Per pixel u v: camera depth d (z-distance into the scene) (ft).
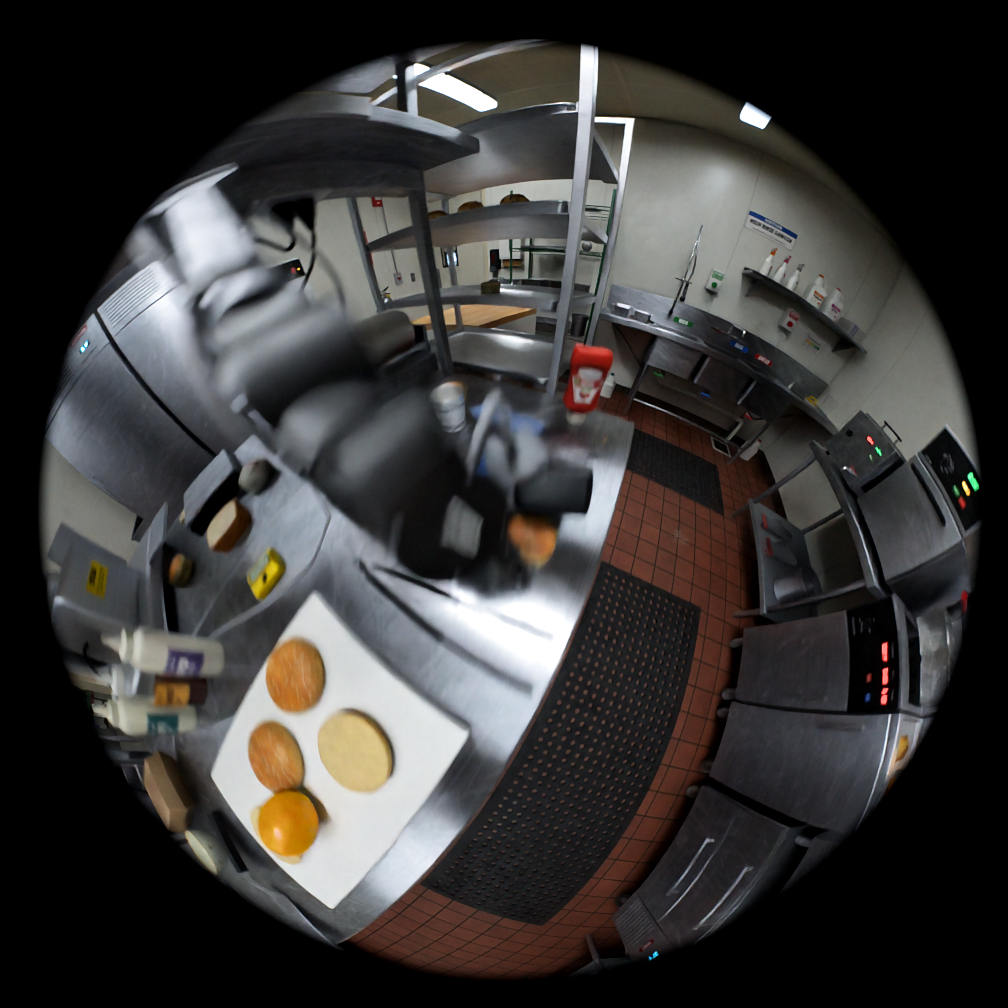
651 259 3.599
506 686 0.675
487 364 2.105
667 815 1.358
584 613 3.382
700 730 2.118
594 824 1.479
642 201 2.376
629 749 2.138
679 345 4.029
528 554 0.826
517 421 1.494
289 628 0.694
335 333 0.186
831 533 2.438
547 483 0.718
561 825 1.525
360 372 0.237
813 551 2.847
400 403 0.175
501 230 1.193
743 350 3.914
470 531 0.258
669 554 3.925
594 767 2.042
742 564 3.694
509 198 0.817
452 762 0.517
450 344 2.582
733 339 3.895
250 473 1.069
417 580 0.212
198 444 2.271
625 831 1.330
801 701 1.000
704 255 2.755
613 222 1.114
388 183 0.457
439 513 0.212
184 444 1.971
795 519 3.667
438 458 0.192
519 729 0.590
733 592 3.378
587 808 1.661
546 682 0.681
